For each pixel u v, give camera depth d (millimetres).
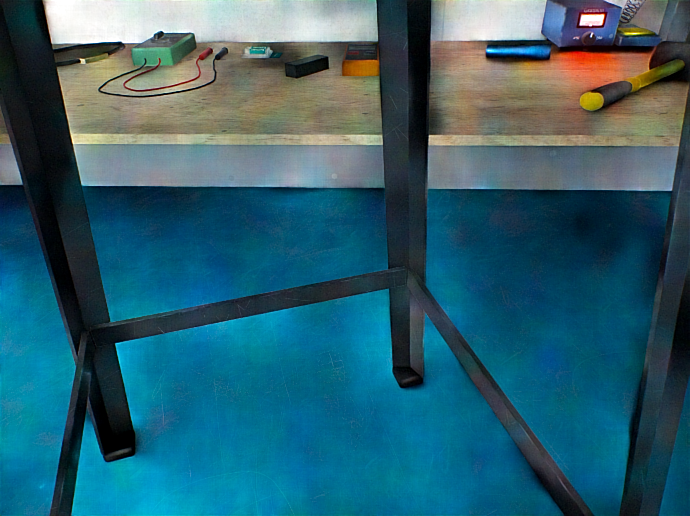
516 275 851
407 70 413
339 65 1046
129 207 1076
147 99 872
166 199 1103
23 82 339
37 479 555
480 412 620
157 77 992
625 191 1097
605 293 807
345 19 1267
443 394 644
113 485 548
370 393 647
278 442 589
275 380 668
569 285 826
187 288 837
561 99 832
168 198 1107
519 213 1026
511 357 695
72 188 397
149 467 565
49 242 396
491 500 527
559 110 787
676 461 560
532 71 981
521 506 521
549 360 689
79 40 1329
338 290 535
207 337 739
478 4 1233
